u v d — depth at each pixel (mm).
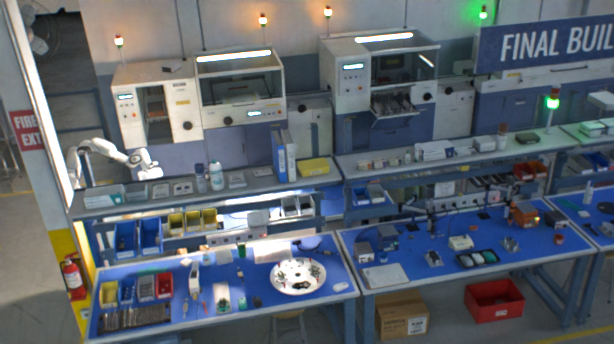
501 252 4190
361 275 4011
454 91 7145
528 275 5074
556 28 2561
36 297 5211
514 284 4867
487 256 4101
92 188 3700
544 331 4650
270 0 6904
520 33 2532
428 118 7121
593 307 4871
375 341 4616
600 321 4726
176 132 6457
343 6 7144
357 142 7060
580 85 7399
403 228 4495
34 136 3708
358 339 4477
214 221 4071
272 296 3856
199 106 6746
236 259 4220
